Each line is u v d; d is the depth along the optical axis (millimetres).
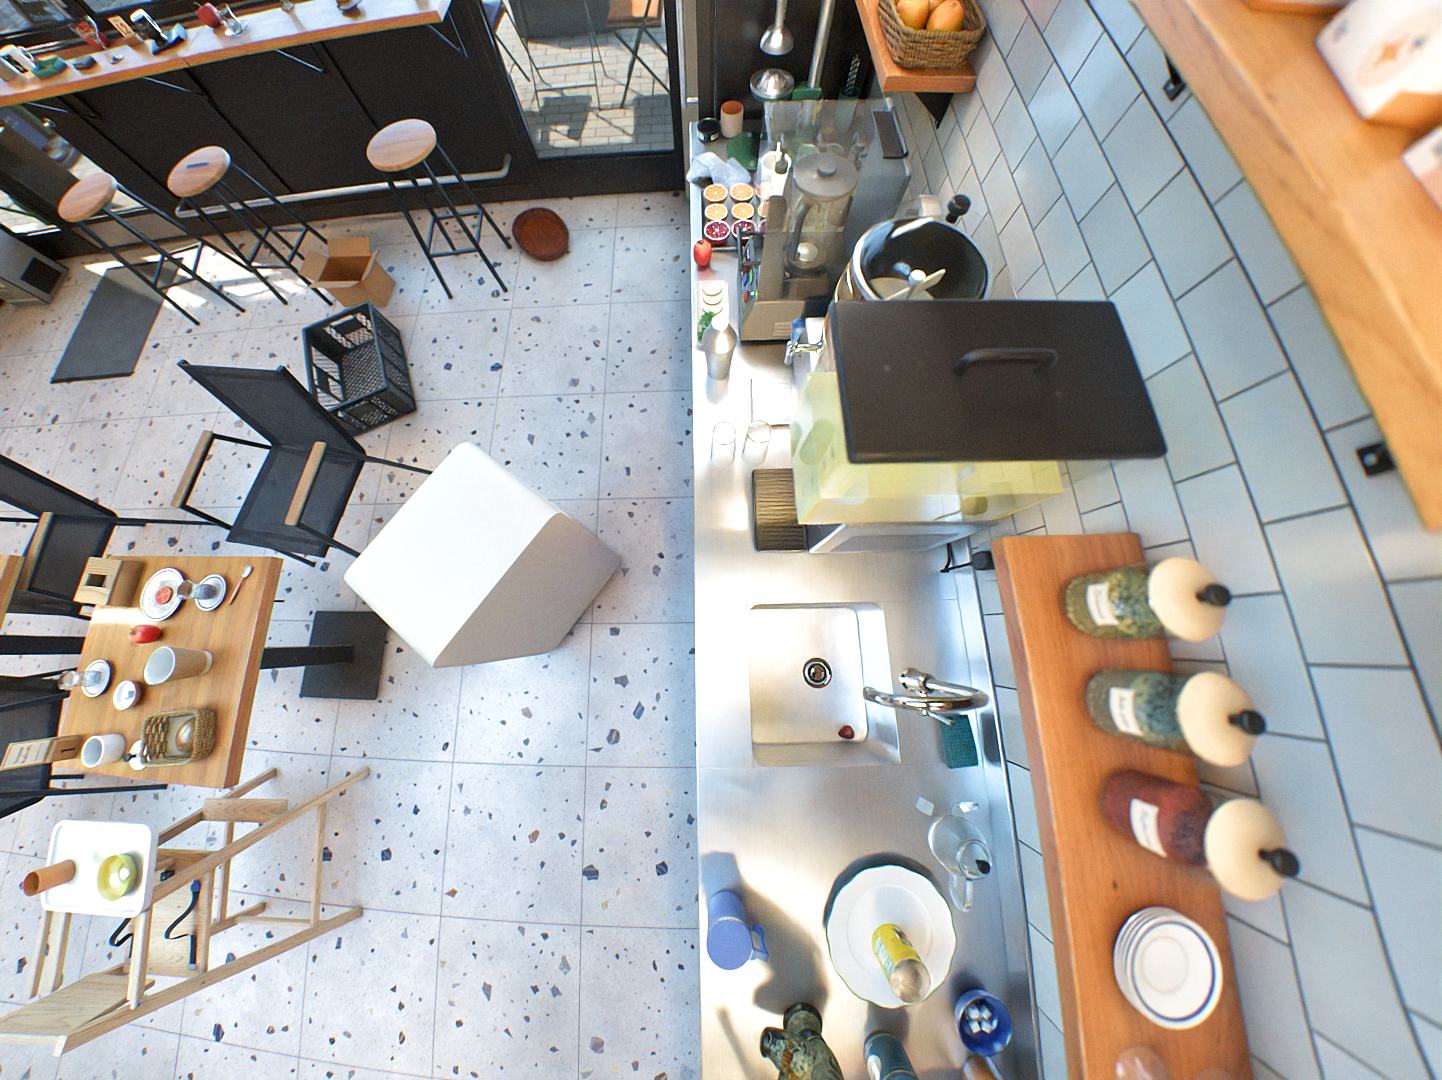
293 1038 1427
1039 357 434
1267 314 395
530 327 2326
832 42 1262
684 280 2379
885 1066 673
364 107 2064
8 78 1605
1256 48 265
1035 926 707
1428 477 191
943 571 924
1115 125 543
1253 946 387
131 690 1111
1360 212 218
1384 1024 293
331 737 1755
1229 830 334
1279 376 386
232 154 2216
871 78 1373
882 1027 743
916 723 900
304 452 1687
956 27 798
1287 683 380
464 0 1682
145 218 2515
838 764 893
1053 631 514
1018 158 733
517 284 2418
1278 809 379
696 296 1221
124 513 2102
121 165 2175
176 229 2617
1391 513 309
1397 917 291
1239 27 273
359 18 1524
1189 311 470
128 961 1058
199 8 1597
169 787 1704
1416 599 294
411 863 1609
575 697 1777
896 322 489
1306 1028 337
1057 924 438
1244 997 388
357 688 1793
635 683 1785
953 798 855
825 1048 678
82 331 2497
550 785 1682
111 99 1876
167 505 2104
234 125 2074
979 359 438
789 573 1003
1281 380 384
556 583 1390
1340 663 340
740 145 1398
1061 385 459
